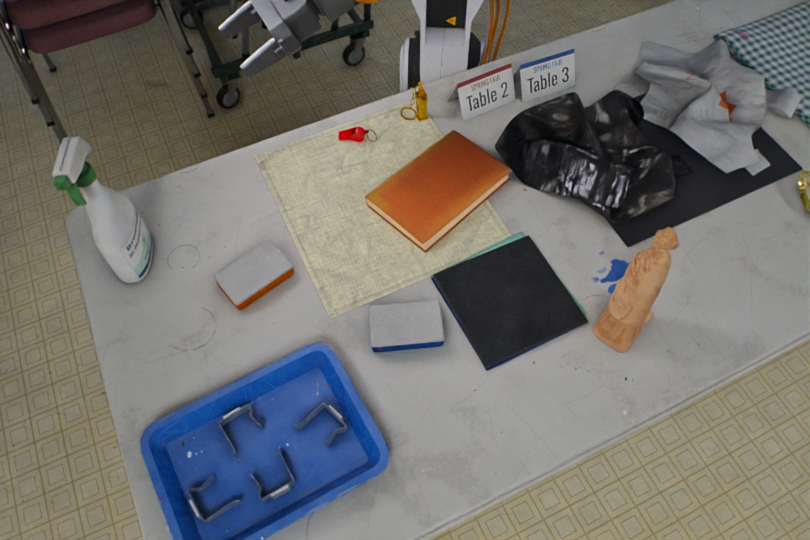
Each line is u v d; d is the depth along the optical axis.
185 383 0.974
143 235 1.053
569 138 1.175
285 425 0.935
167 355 0.999
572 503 1.582
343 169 1.188
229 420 0.935
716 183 1.160
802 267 1.068
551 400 0.954
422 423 0.938
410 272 1.071
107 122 2.279
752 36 1.350
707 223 1.117
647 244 1.096
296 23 0.890
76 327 1.852
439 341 0.984
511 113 1.259
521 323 1.014
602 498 1.587
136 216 1.031
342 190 1.163
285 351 1.000
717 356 0.986
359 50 2.356
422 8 1.304
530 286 1.048
